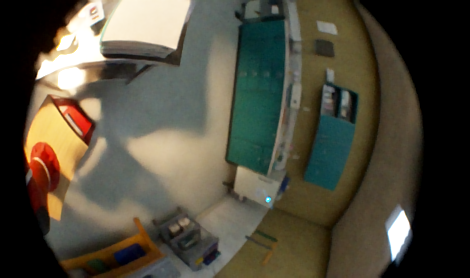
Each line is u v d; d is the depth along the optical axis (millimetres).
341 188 1629
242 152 2123
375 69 658
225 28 1384
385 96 621
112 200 923
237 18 1445
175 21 210
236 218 2295
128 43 168
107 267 534
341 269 594
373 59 588
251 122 1908
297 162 2147
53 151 139
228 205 2637
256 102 1782
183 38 339
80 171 601
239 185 2344
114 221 939
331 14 700
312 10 929
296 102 1600
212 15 1103
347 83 1221
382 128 830
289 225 2099
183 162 1657
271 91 1603
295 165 2181
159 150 1318
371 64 685
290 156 2006
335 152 1430
